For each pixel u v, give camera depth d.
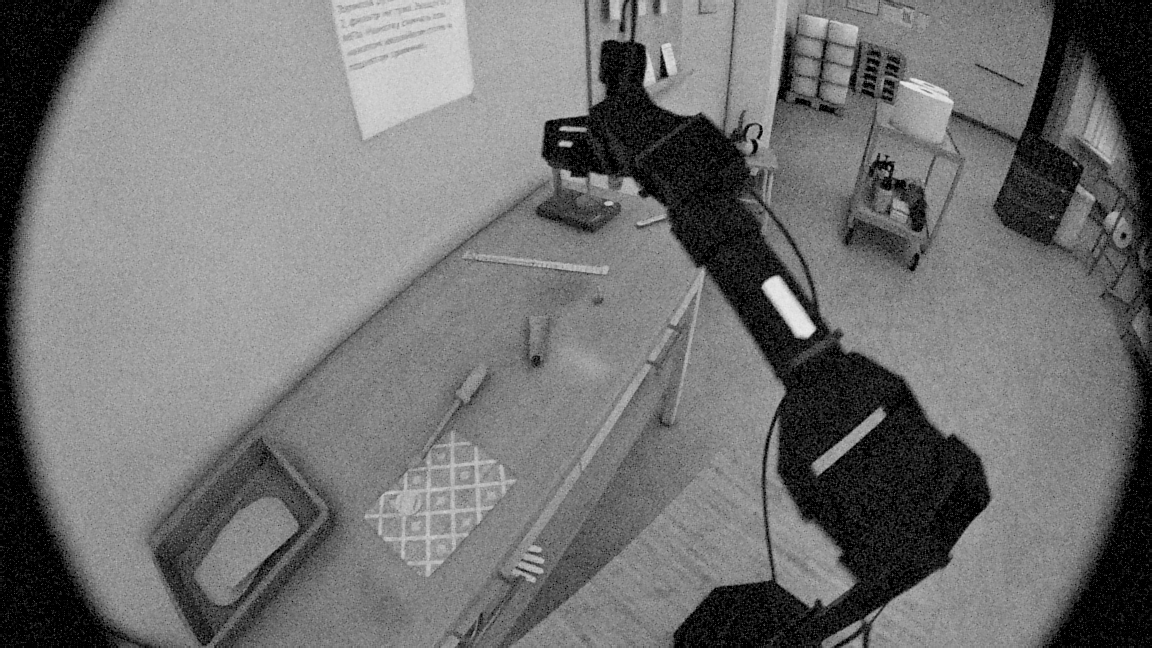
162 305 0.427
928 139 1.739
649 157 0.279
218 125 0.424
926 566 0.134
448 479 0.554
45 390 0.264
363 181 0.691
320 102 0.554
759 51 2.298
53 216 0.244
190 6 0.306
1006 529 1.020
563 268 0.883
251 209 0.520
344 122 0.609
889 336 1.821
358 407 0.646
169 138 0.366
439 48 0.707
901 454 0.185
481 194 0.985
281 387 0.662
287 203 0.573
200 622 0.338
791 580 0.496
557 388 0.667
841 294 2.061
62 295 0.279
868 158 1.970
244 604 0.353
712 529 0.570
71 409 0.305
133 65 0.277
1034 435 1.274
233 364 0.562
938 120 1.650
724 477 0.630
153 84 0.314
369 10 0.546
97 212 0.303
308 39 0.485
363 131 0.647
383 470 0.564
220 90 0.404
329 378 0.691
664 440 1.527
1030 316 1.841
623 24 0.382
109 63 0.245
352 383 0.683
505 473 0.561
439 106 0.772
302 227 0.614
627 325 0.761
